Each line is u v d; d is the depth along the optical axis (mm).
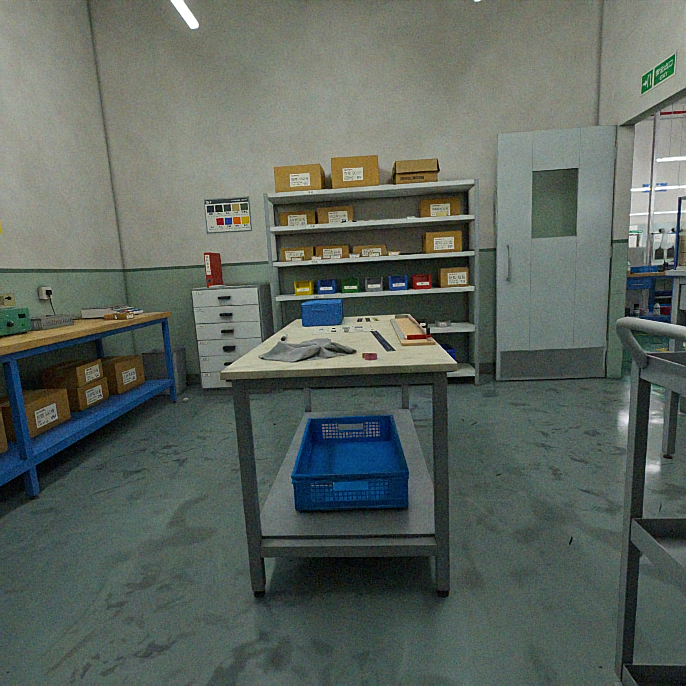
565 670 1112
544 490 1990
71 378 2868
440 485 1315
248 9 3774
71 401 2877
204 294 3754
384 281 4089
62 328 2680
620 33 3373
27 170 3068
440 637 1231
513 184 3586
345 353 1443
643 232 9095
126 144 4029
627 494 883
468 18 3679
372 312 4145
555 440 2536
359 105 3847
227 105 3916
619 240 3588
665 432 2229
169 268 4197
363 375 1273
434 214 3782
